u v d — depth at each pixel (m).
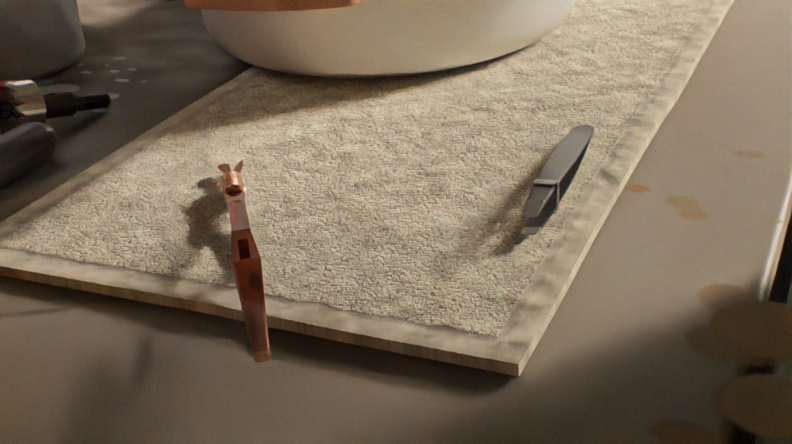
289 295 0.304
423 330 0.282
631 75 0.446
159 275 0.322
